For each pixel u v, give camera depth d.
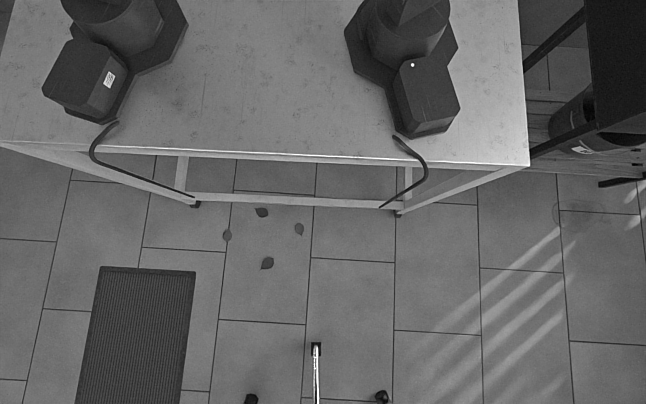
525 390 1.234
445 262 1.320
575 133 0.834
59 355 1.236
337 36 0.541
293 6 0.551
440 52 0.528
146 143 0.502
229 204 1.354
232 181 1.373
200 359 1.240
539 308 1.291
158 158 1.387
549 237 1.345
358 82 0.526
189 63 0.528
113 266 1.299
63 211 1.341
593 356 1.260
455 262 1.321
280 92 0.521
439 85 0.468
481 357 1.255
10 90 0.516
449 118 0.465
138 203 1.350
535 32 1.430
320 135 0.508
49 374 1.223
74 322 1.259
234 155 0.528
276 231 1.335
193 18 0.544
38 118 0.507
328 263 1.314
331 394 1.223
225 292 1.287
